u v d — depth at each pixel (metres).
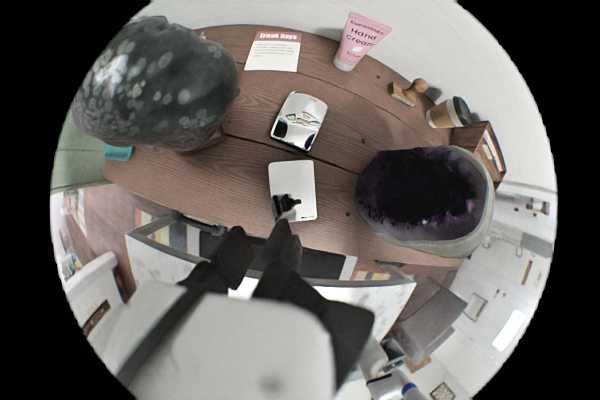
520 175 0.148
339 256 0.831
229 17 0.133
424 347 0.718
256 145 0.220
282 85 0.209
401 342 1.160
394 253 0.289
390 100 0.237
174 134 0.085
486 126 0.152
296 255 0.093
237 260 0.102
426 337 0.796
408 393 0.105
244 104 0.207
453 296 0.963
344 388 0.936
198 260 0.369
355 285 0.439
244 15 0.136
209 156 0.211
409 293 0.482
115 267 0.803
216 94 0.077
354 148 0.243
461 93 0.162
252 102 0.208
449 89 0.180
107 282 0.597
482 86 0.092
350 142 0.241
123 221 0.844
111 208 0.784
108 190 0.746
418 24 0.075
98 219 0.728
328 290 0.412
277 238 0.088
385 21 0.107
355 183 0.252
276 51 0.191
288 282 0.065
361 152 0.246
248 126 0.214
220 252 0.088
